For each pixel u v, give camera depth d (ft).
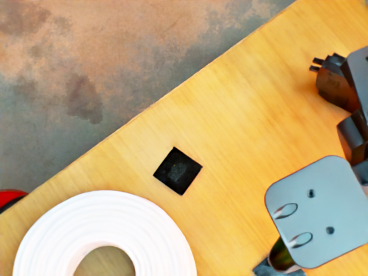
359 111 1.427
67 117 5.283
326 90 2.326
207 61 5.299
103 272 2.329
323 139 2.379
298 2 2.518
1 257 2.373
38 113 5.313
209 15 5.396
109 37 5.424
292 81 2.442
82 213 2.195
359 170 1.194
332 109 2.403
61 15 5.510
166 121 2.446
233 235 2.322
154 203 2.374
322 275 2.262
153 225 2.168
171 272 2.129
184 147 2.415
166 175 2.380
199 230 2.336
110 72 5.347
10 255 2.372
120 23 5.446
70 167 2.434
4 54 5.467
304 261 1.160
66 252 2.169
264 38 2.493
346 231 1.148
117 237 2.169
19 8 5.560
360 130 1.450
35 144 5.251
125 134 2.447
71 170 2.431
